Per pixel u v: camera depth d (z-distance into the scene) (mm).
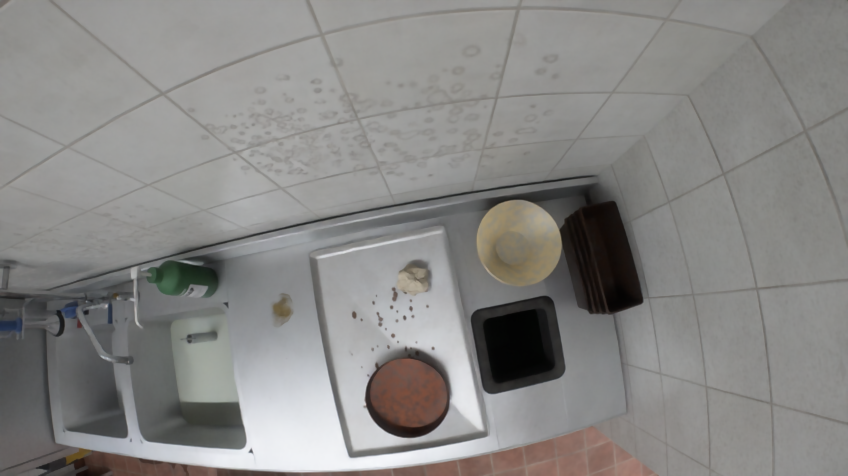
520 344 1408
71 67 150
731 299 379
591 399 720
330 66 276
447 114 408
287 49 238
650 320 621
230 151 370
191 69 217
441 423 718
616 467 1447
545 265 719
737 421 354
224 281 796
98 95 190
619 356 740
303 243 813
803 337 248
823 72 173
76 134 218
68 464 1163
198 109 272
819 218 218
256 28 203
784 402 269
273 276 797
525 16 247
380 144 457
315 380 743
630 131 516
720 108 334
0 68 113
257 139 364
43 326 541
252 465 691
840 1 132
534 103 406
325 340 753
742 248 348
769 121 259
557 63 321
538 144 540
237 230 676
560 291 778
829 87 172
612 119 467
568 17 248
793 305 264
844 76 154
